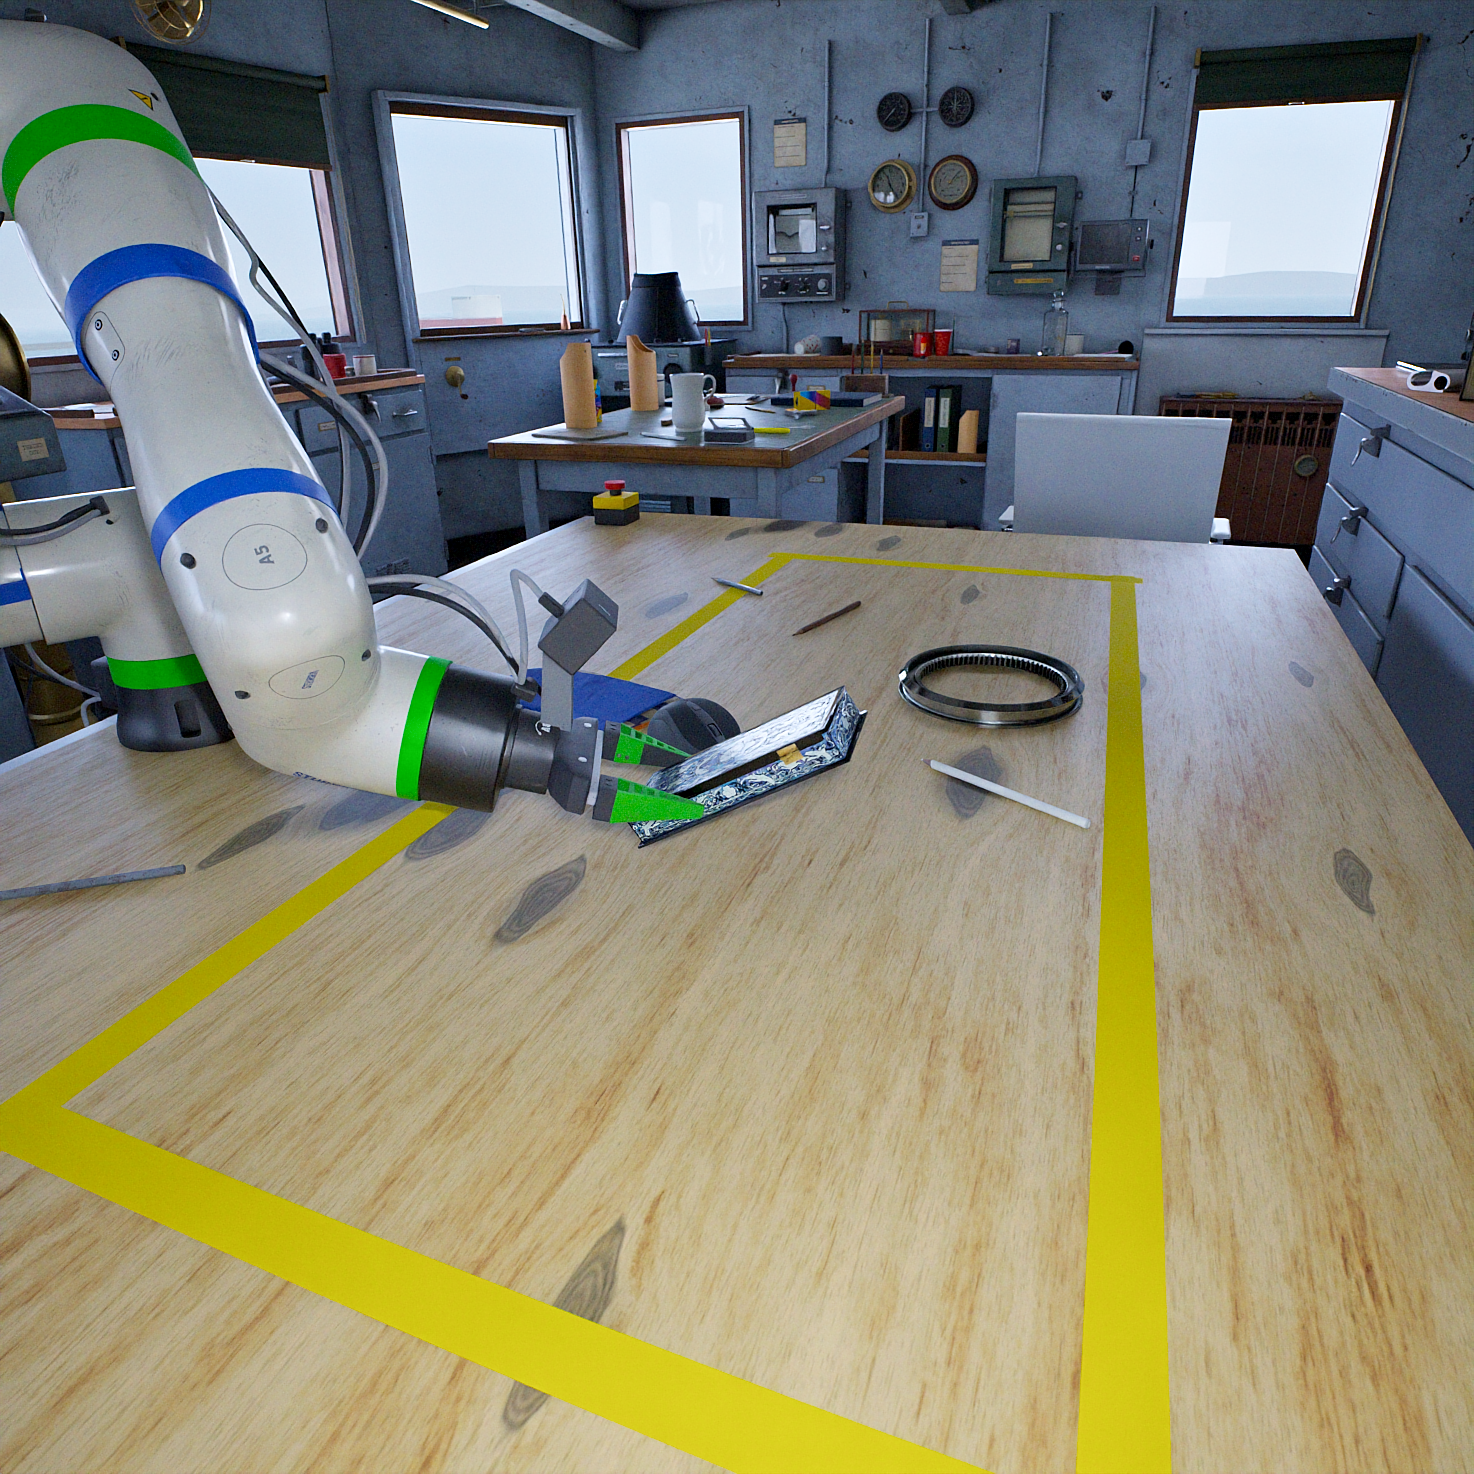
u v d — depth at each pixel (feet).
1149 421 6.902
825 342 13.800
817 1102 1.755
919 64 13.231
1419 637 4.505
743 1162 1.636
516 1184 1.604
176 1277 1.451
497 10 13.596
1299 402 12.830
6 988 2.093
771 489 7.015
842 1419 1.248
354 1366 1.324
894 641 4.066
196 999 2.051
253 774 3.049
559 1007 2.009
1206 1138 1.653
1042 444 7.312
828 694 2.259
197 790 2.955
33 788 2.992
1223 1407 1.245
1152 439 6.977
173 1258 1.482
